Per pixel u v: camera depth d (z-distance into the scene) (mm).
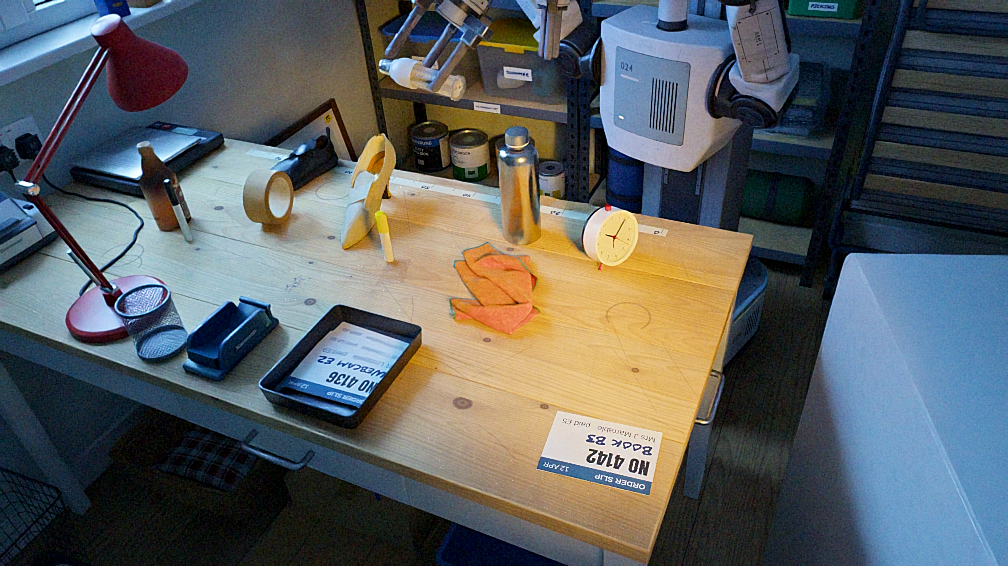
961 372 873
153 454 1963
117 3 1705
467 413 1039
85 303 1271
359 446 1004
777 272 2451
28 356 1375
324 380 1098
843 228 2491
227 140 1802
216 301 1284
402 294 1267
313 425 1039
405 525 1621
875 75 2215
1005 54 1748
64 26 1698
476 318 1181
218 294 1300
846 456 1091
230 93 2090
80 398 1850
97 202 1594
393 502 1636
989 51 1758
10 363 1661
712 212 1906
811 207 2547
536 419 1023
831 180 2141
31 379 1717
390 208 1498
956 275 1018
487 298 1207
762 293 1988
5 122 1539
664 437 984
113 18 1143
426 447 995
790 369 2092
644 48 1569
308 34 2337
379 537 1703
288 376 1115
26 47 1591
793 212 2377
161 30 1838
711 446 1892
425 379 1099
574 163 2487
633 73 1620
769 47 1322
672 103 1591
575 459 961
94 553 1752
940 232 2406
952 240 2389
